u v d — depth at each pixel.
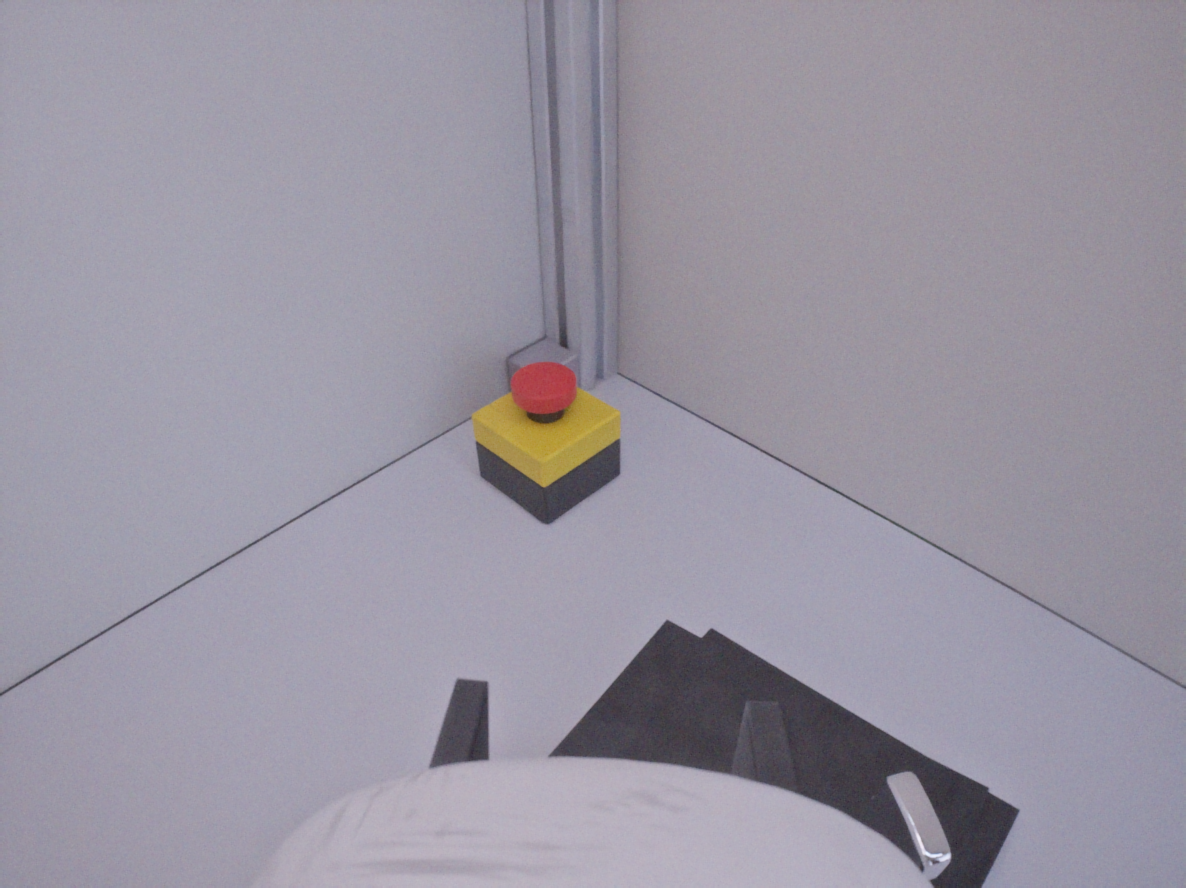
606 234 0.543
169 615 0.446
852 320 0.444
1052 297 0.350
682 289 0.533
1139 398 0.338
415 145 0.449
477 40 0.444
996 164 0.341
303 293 0.441
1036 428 0.387
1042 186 0.329
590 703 0.398
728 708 0.352
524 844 0.059
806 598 0.446
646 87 0.471
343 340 0.476
